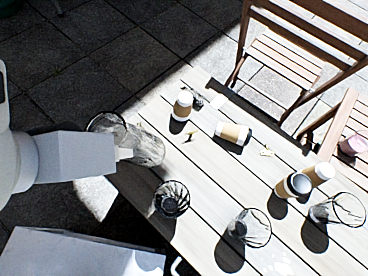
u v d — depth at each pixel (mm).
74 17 1620
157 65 1507
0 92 167
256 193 634
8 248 619
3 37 1462
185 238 561
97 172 214
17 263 606
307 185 549
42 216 1022
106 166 227
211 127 715
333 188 669
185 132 696
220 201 612
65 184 1096
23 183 184
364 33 543
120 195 1103
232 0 1935
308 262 569
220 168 656
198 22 1753
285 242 584
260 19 755
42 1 1655
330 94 1575
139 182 610
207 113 737
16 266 603
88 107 1303
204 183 630
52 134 186
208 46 1646
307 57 1034
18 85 1317
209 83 795
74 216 1037
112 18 1661
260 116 756
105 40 1554
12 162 159
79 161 197
